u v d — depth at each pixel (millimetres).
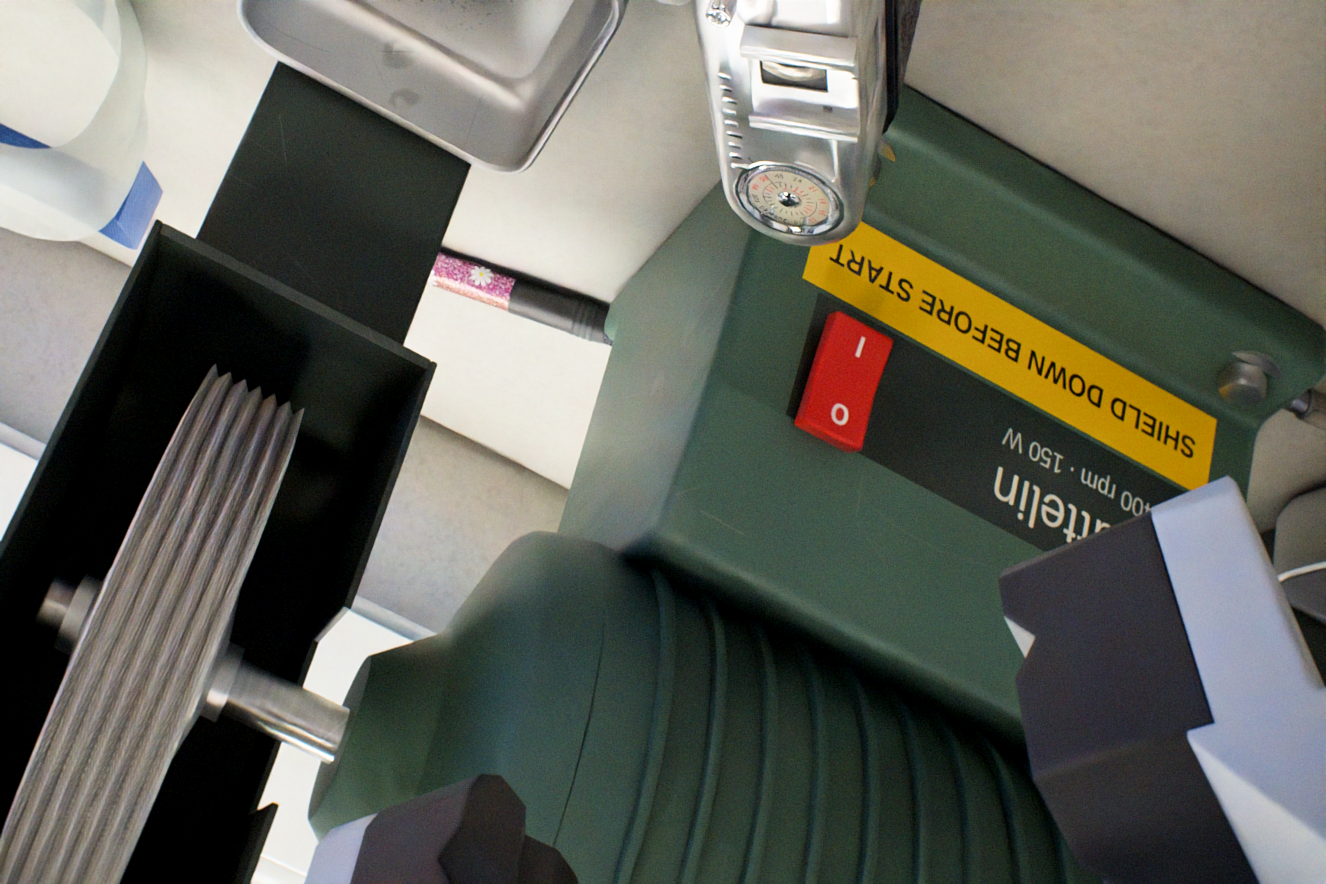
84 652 269
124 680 271
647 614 318
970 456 345
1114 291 354
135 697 271
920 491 339
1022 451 349
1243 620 73
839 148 247
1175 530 80
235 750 400
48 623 318
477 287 488
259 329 370
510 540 626
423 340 564
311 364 375
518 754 287
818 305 343
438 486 623
